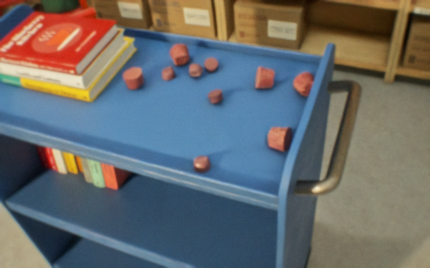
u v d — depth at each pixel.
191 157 0.748
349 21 2.379
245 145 0.755
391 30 2.315
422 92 2.134
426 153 1.856
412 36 1.994
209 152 0.752
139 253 1.019
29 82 0.916
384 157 1.868
